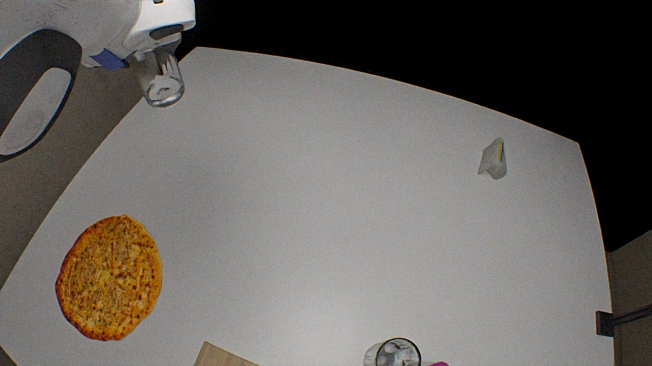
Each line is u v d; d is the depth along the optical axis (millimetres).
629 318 401
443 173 726
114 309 505
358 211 662
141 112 855
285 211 659
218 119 826
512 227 637
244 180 705
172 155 750
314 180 708
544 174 733
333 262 594
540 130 841
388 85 926
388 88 917
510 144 795
